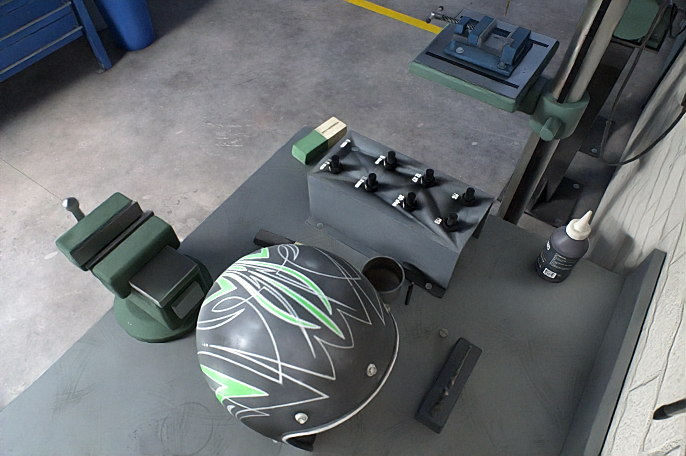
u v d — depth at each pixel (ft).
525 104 4.214
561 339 2.628
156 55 9.066
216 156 7.515
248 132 7.835
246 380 1.771
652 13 4.167
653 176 4.104
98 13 9.300
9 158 7.485
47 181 7.206
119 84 8.557
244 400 1.810
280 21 9.748
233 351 1.795
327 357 1.735
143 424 2.365
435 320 2.693
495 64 4.013
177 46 9.236
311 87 8.514
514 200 5.039
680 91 5.179
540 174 4.735
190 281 2.425
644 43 3.099
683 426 1.483
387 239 2.778
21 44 7.365
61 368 2.530
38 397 2.441
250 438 2.328
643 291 2.434
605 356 2.411
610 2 3.283
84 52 9.119
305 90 8.465
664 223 2.955
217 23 9.703
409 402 2.429
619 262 3.602
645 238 3.219
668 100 5.717
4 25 7.048
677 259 2.365
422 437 2.331
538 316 2.708
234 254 2.950
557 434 2.340
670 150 3.989
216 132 7.834
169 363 2.546
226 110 8.151
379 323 1.902
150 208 6.905
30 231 6.664
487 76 3.982
